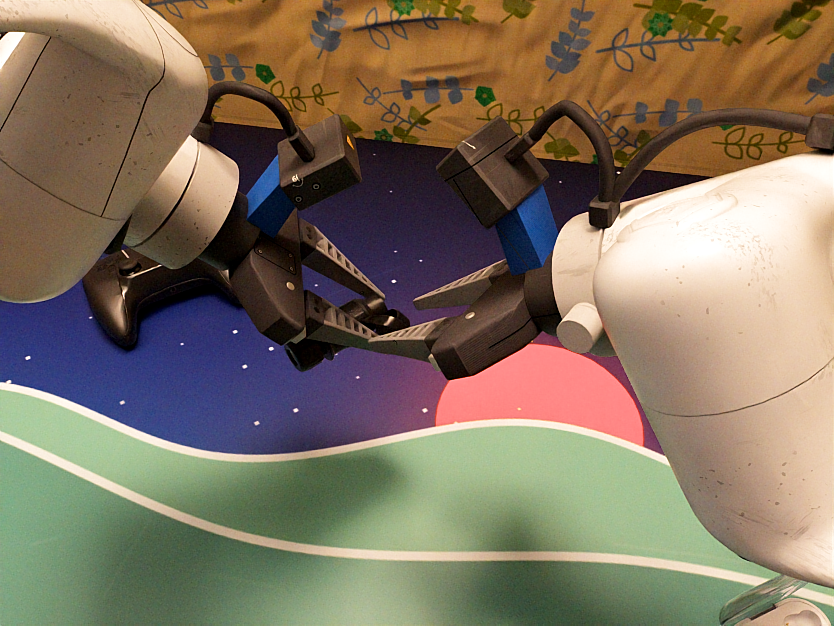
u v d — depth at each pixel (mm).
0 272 329
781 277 245
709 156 924
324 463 689
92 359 775
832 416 258
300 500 665
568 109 362
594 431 705
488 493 666
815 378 254
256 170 973
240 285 468
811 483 263
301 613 601
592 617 594
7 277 331
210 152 445
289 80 973
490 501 661
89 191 327
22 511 665
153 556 635
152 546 641
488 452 693
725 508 280
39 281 340
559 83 896
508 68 896
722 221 251
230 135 1024
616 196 359
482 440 701
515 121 946
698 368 255
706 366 254
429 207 918
